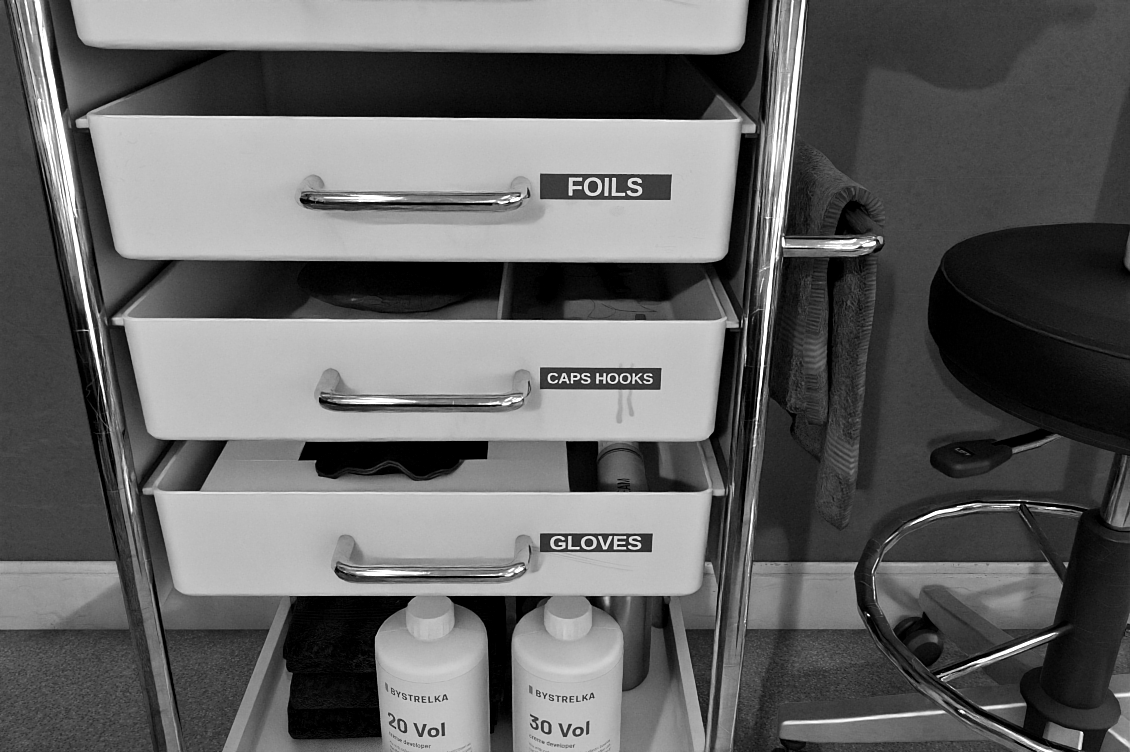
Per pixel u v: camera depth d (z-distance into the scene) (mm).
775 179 546
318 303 824
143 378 595
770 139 539
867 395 1137
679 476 771
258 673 982
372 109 881
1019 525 1209
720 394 709
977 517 1203
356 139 539
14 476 1164
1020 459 1173
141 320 579
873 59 990
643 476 748
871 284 644
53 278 1069
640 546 644
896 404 1142
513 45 524
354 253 566
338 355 590
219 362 591
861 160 1030
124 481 618
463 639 746
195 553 644
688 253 569
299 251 565
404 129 538
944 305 778
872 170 1034
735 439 615
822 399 675
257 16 515
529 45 524
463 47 524
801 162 712
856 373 666
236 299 789
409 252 567
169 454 677
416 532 639
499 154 544
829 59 990
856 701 984
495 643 900
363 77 871
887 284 1084
